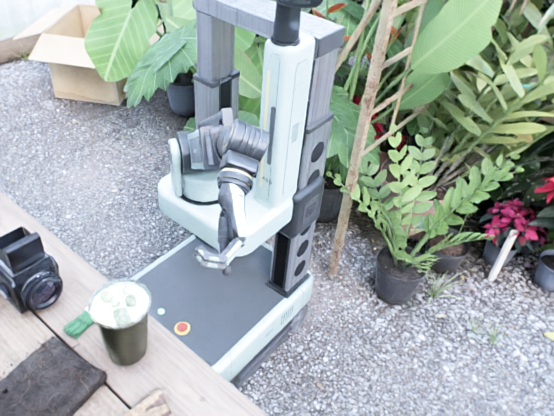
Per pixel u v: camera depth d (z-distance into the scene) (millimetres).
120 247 2290
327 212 2434
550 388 1892
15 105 3138
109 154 2820
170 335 951
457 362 1953
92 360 884
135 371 892
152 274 1837
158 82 1946
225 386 881
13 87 3300
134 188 2612
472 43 1395
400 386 1859
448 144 2011
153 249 2296
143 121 3097
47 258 957
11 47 3525
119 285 884
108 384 872
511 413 1808
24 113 3077
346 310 2103
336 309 2104
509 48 2075
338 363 1914
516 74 1662
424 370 1915
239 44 2184
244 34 2175
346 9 2058
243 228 894
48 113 3090
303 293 1840
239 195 909
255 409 853
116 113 3146
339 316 2078
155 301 1747
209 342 1637
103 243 2306
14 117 3037
